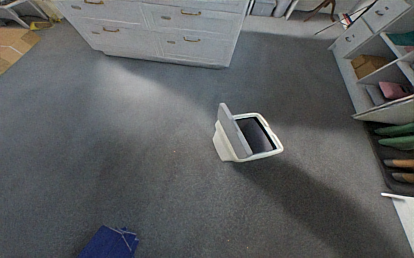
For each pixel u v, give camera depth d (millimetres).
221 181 791
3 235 638
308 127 1000
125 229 656
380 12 1048
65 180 766
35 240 633
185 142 907
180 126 967
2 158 815
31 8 1550
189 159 850
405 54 876
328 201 757
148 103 1062
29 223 664
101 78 1184
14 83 1120
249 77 1255
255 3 1781
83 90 1107
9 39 1259
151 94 1110
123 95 1095
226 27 877
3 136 885
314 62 1405
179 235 660
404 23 955
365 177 830
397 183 815
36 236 640
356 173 841
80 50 1375
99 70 1234
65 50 1367
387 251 656
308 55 1465
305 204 745
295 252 643
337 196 771
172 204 724
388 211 742
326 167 853
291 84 1226
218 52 1073
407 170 857
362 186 803
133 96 1093
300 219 710
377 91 995
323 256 639
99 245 578
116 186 759
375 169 857
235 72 1284
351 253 648
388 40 966
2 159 812
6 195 720
